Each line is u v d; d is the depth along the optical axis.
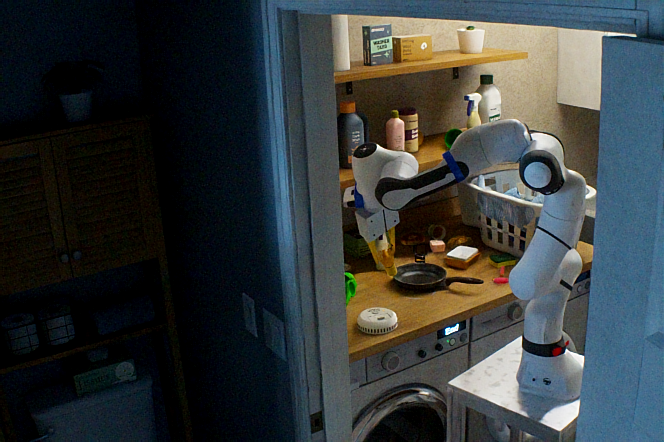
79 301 2.581
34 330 2.349
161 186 2.568
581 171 3.928
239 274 2.118
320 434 1.948
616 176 0.861
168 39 2.229
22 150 2.117
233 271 2.152
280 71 1.642
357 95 3.026
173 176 2.436
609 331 0.914
